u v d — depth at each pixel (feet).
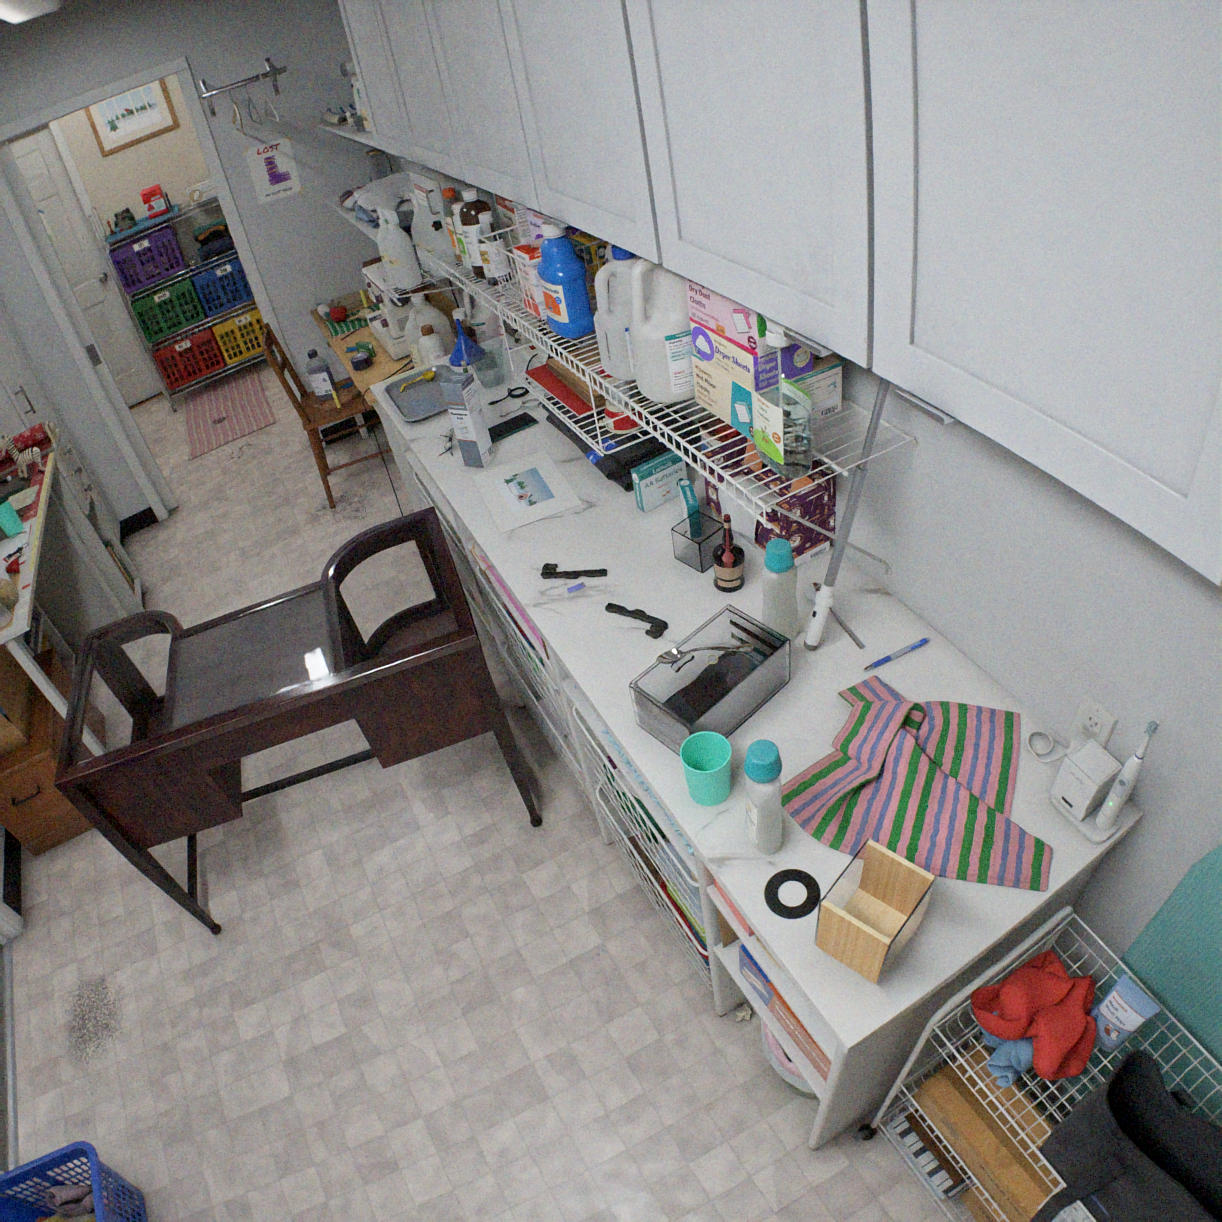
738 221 2.919
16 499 8.368
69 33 8.473
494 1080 6.030
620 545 5.728
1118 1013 3.168
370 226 9.539
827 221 2.483
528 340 8.275
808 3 2.028
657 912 6.961
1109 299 1.686
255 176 10.893
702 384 4.541
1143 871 3.738
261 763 8.861
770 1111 5.551
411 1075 6.124
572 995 6.502
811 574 5.231
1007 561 3.911
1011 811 3.773
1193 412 1.605
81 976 7.029
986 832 3.652
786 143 2.459
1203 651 2.947
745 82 2.469
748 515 5.250
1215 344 1.475
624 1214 5.125
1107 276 1.660
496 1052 6.207
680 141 2.985
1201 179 1.322
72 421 11.507
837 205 2.375
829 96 2.151
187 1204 5.354
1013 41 1.542
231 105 10.113
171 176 14.755
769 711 4.487
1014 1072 3.346
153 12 8.833
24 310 10.210
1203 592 2.846
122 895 7.729
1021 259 1.873
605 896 7.149
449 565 6.706
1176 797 3.361
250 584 11.370
